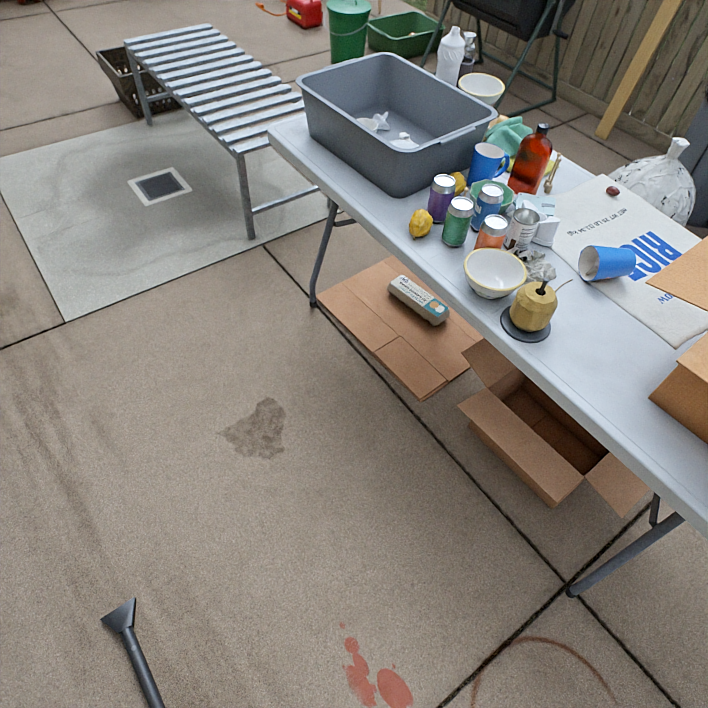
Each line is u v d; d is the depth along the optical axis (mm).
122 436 1767
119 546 1540
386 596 1492
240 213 2558
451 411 1900
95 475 1675
